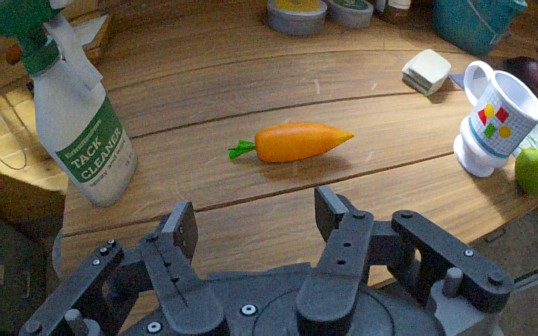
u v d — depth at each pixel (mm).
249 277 79
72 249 265
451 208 296
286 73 421
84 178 244
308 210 297
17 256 869
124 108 383
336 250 77
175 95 395
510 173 326
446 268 71
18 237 909
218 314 53
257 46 465
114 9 476
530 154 277
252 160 331
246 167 326
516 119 225
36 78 165
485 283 56
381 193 308
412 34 528
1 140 639
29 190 867
